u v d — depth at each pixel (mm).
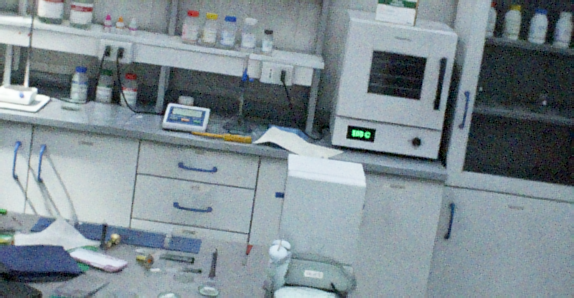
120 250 3269
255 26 4860
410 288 4675
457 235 4776
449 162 4716
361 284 4673
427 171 4558
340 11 5057
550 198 4742
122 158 4580
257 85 5123
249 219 4624
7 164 4588
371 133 4697
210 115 5017
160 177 4594
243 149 4546
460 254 4791
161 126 4667
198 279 3126
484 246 4784
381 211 4614
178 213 4622
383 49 4622
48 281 2955
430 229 4627
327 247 3130
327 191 3099
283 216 3115
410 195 4600
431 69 4636
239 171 4586
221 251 3387
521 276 4808
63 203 4617
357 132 4697
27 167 4590
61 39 4845
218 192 4604
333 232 3121
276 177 4590
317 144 4749
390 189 4596
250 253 3407
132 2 5056
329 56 5096
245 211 4618
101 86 4938
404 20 4682
